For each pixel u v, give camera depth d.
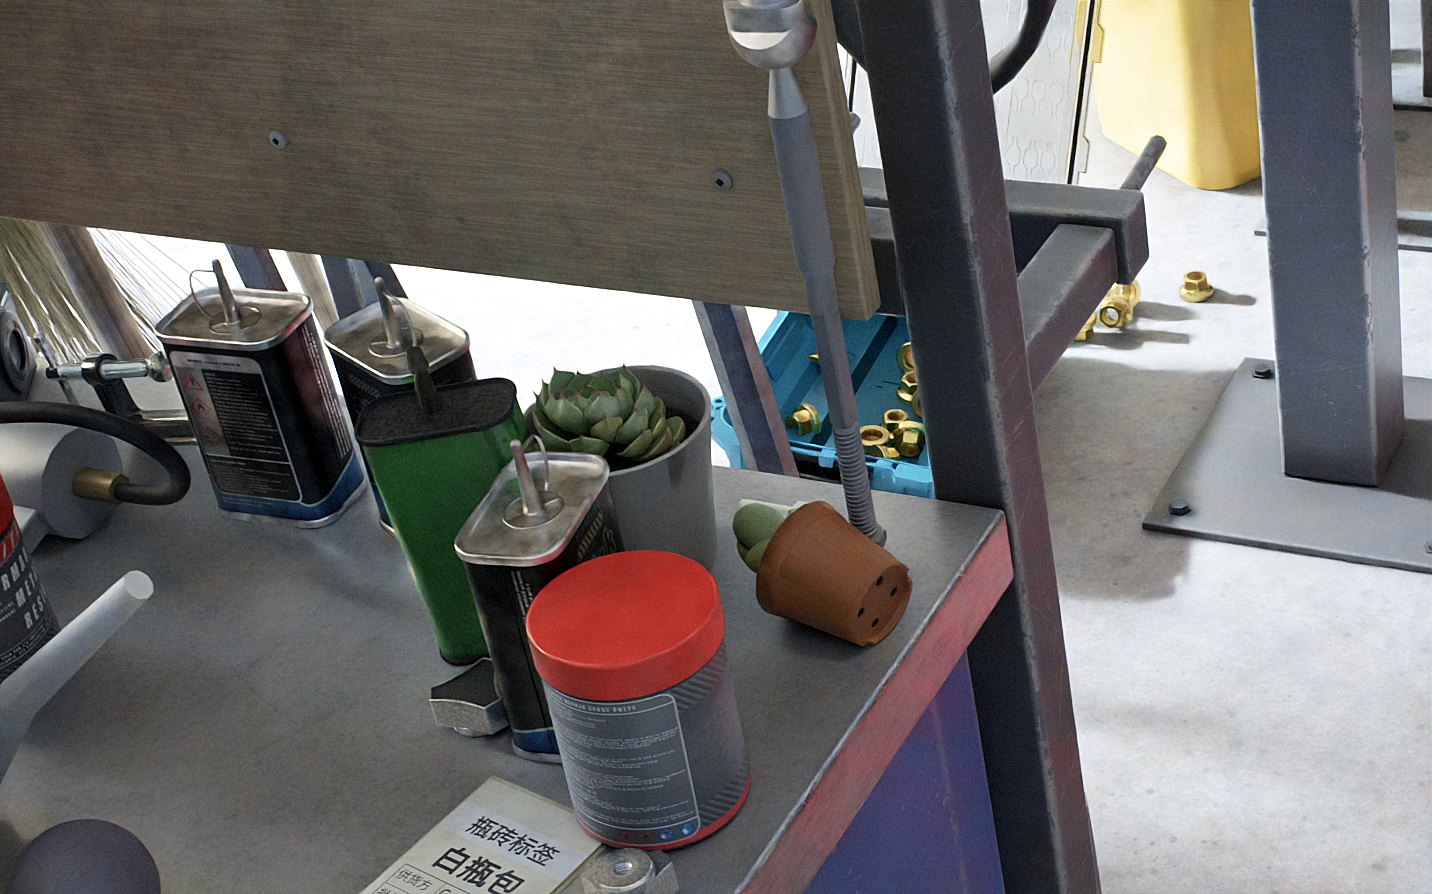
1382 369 2.439
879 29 1.026
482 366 3.032
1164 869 2.110
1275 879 2.077
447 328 1.151
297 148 1.189
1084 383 2.761
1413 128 3.113
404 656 1.122
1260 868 2.091
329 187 1.193
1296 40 2.251
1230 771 2.196
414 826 1.022
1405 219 2.916
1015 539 1.151
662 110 1.066
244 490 1.230
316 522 1.222
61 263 1.731
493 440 1.035
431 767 1.052
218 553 1.221
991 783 1.249
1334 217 2.335
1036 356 1.155
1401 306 2.776
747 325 1.472
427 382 1.037
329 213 1.203
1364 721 2.219
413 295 3.218
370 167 1.172
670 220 1.099
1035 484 1.162
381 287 1.132
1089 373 2.776
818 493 1.172
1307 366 2.443
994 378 1.104
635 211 1.106
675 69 1.050
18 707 0.963
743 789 0.992
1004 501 1.139
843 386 1.055
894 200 1.072
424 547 1.070
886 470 2.508
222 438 1.215
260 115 1.188
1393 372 2.476
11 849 1.057
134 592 0.910
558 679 0.943
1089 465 2.627
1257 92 2.301
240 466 1.221
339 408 1.222
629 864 0.952
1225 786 2.181
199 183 1.237
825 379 1.055
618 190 1.104
